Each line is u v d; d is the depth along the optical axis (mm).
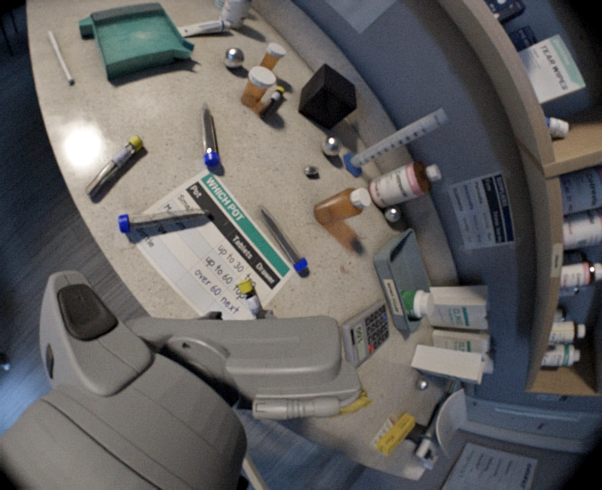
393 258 481
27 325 474
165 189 236
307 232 348
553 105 144
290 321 156
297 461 1115
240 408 96
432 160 417
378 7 254
